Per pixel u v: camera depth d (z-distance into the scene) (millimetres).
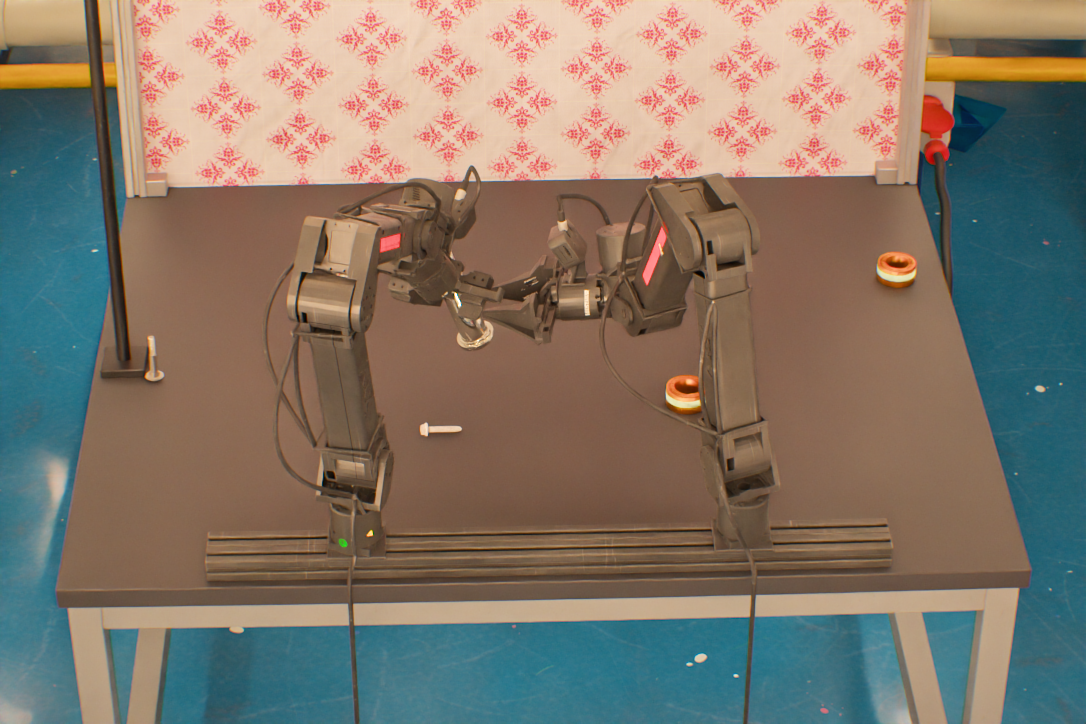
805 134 3972
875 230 3881
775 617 4297
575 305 3383
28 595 4339
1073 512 4527
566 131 3956
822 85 3927
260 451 3424
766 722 4085
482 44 3872
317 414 3492
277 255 3822
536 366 3586
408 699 4131
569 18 3854
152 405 3509
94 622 3227
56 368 4893
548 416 3489
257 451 3423
